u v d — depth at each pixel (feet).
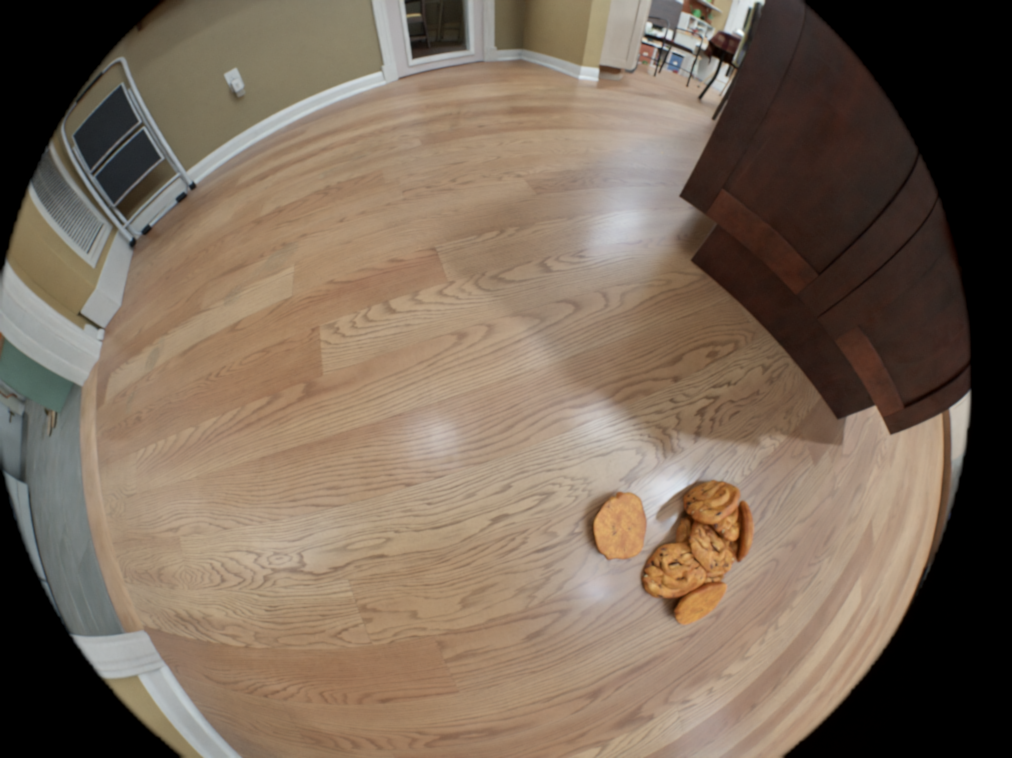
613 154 2.225
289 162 2.391
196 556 0.882
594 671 0.747
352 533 1.013
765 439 1.113
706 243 1.426
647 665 0.728
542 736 0.602
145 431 1.143
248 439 1.162
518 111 2.691
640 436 1.163
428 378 1.288
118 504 0.902
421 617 0.877
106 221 1.560
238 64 1.815
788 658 0.525
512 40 4.328
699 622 0.784
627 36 3.013
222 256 1.757
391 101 3.097
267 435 1.173
